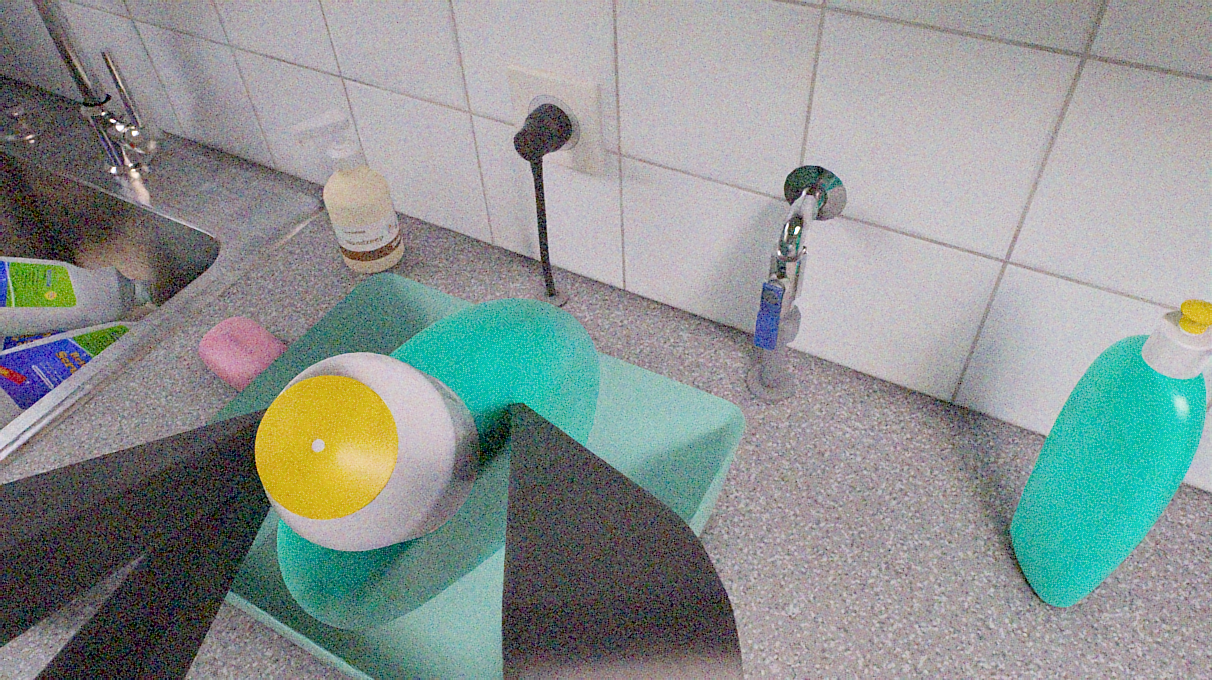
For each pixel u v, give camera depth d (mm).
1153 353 434
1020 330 612
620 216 741
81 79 908
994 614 566
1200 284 525
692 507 632
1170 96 466
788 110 591
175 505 113
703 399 573
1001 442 663
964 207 571
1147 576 580
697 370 731
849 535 613
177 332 796
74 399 738
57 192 1027
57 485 103
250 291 831
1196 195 493
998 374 647
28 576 88
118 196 955
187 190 953
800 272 615
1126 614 562
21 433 716
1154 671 535
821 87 567
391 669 558
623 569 78
